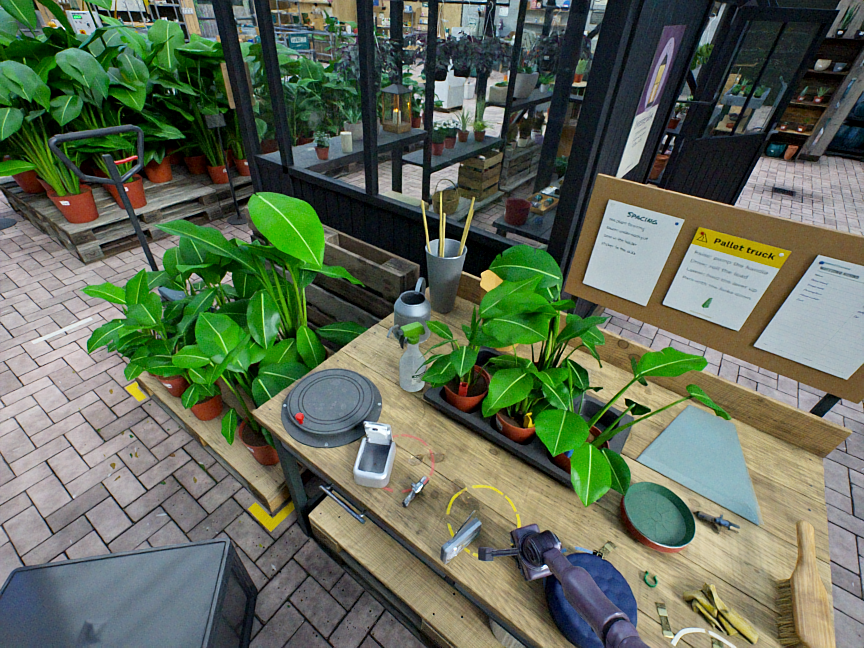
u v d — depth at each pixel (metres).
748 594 0.914
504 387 0.981
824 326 1.066
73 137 1.881
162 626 1.124
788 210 4.944
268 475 1.782
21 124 2.744
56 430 2.075
